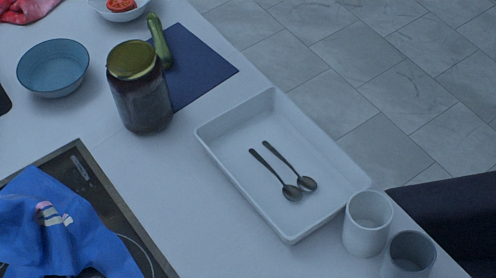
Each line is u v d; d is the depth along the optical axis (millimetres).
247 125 1312
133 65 1183
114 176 1249
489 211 1517
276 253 1140
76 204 1173
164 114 1281
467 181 1538
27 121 1341
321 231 1165
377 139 2467
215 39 1481
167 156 1277
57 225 1087
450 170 2369
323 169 1243
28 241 1103
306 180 1224
